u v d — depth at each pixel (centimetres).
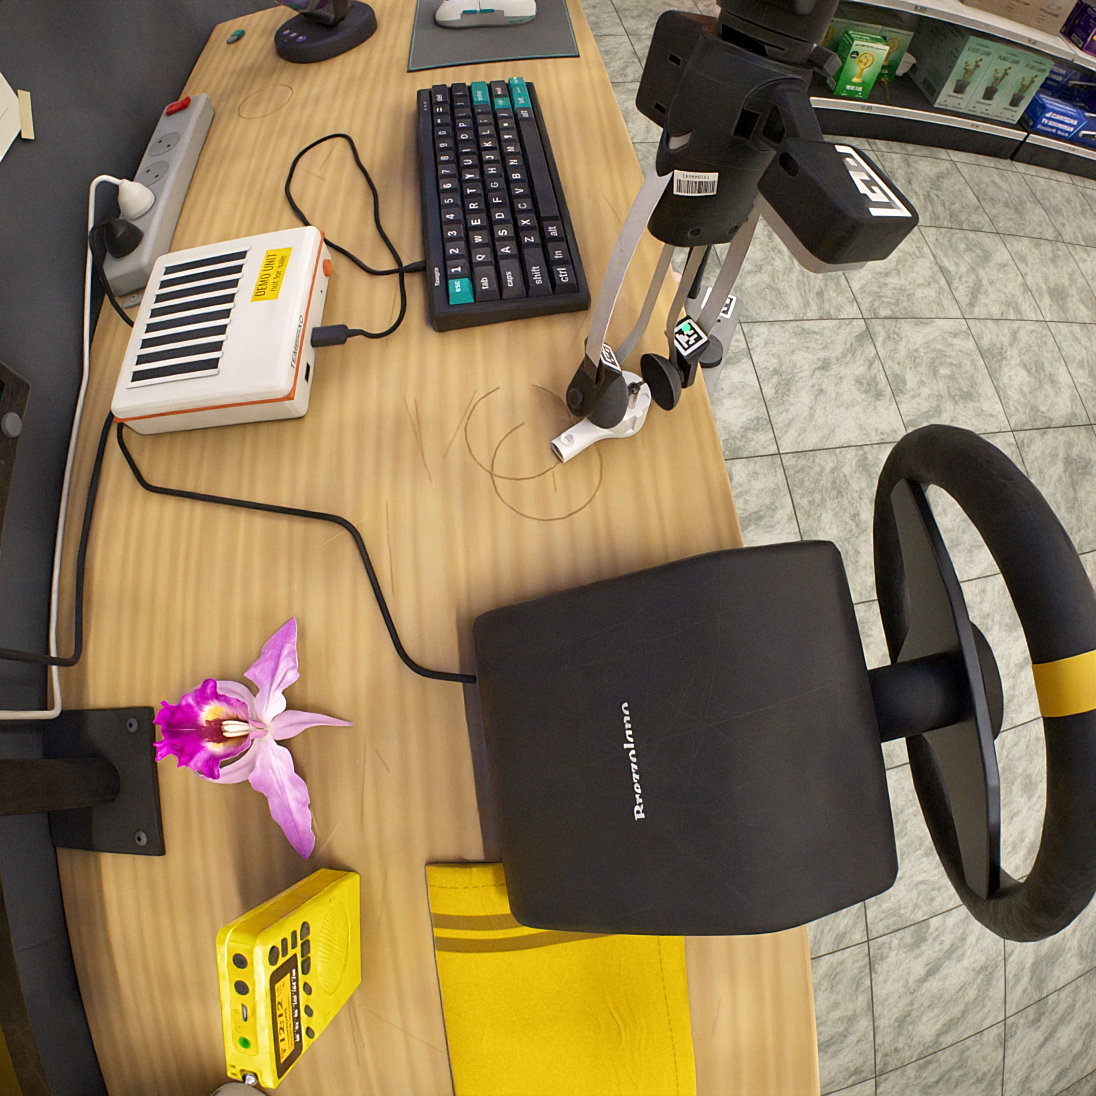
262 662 33.1
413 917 30.6
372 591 36.5
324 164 48.3
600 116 50.1
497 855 31.9
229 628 35.6
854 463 120.0
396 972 29.5
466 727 34.1
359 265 43.9
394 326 41.2
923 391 125.8
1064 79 135.3
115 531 37.5
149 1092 25.1
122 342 42.5
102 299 44.5
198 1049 26.8
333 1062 27.3
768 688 23.6
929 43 133.1
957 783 25.4
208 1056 26.7
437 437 39.6
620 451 39.4
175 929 29.5
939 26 125.6
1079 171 156.5
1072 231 148.1
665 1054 27.2
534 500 38.3
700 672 24.4
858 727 23.6
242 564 36.9
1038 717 103.2
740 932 21.2
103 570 36.6
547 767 27.2
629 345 32.8
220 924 29.8
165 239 44.2
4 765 22.5
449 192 43.3
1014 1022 82.5
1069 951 86.5
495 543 37.5
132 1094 24.9
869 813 22.5
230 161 49.1
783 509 116.7
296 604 36.2
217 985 28.5
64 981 26.5
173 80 52.5
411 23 56.7
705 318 34.3
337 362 41.4
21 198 31.9
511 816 27.8
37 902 27.2
